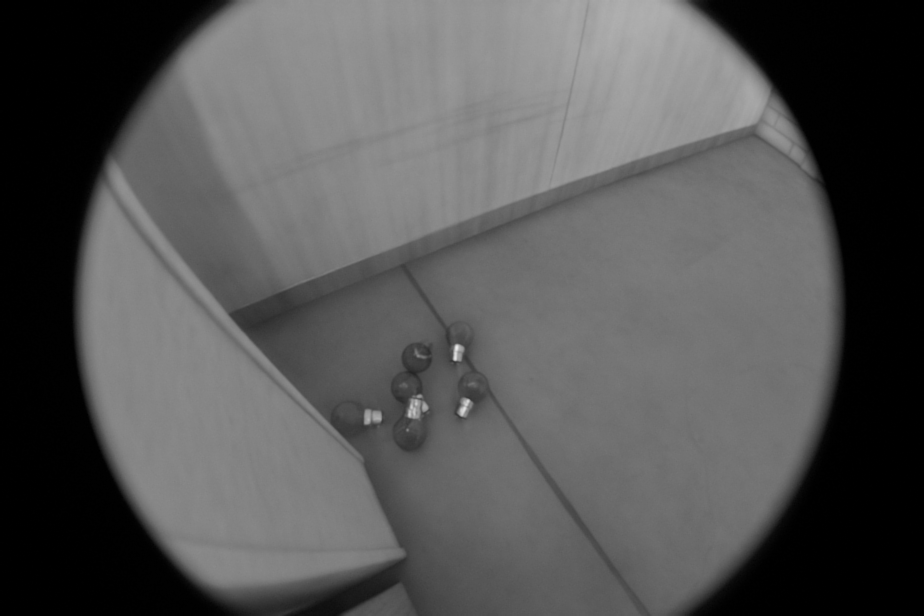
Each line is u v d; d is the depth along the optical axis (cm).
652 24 54.3
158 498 6.8
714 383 51.2
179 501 7.6
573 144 68.2
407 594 34.9
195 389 11.5
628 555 37.2
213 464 10.3
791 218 80.1
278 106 36.8
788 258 70.0
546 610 34.0
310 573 12.1
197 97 31.3
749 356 54.1
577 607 34.0
